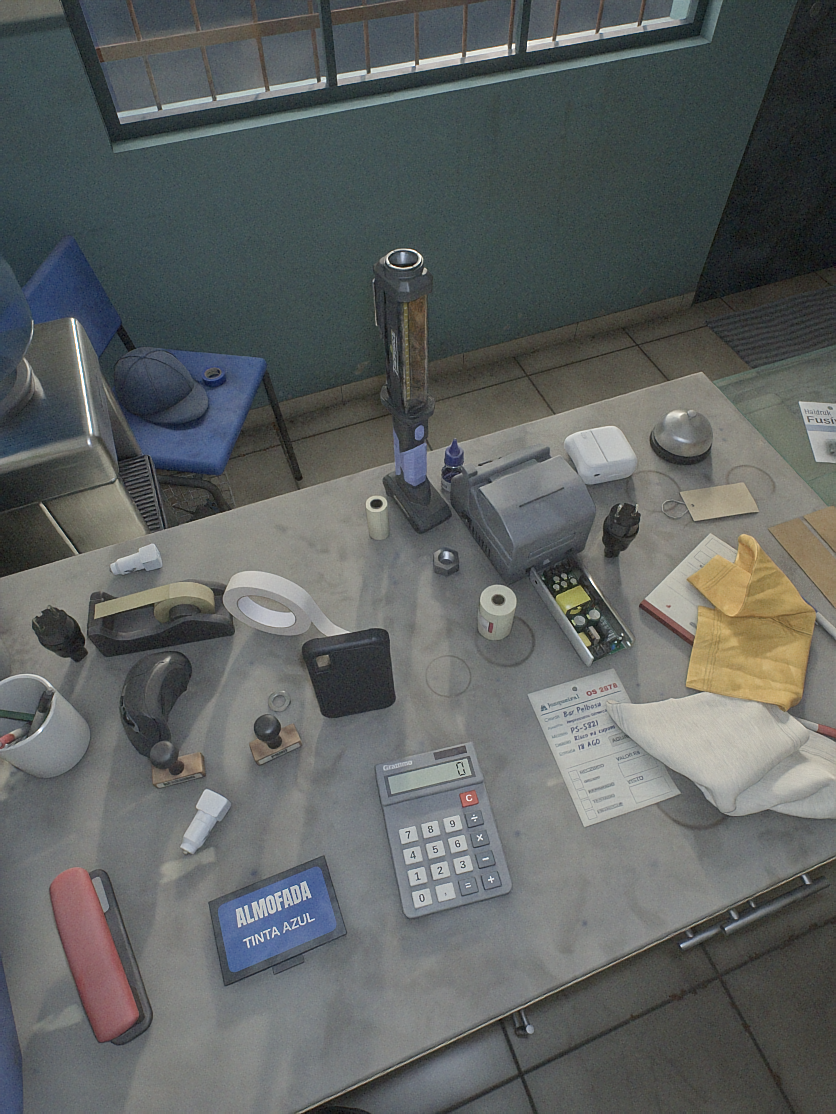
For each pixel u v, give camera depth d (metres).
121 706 0.710
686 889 0.655
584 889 0.656
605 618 0.818
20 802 0.708
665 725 0.734
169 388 1.645
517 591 0.845
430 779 0.695
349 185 1.836
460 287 2.220
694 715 0.741
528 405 2.391
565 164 2.020
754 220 2.460
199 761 0.712
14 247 1.657
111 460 1.010
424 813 0.685
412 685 0.777
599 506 0.919
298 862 0.673
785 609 0.796
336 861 0.673
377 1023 0.598
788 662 0.774
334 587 0.852
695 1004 1.402
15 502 0.992
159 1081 0.577
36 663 0.798
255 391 1.756
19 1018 0.603
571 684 0.774
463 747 0.714
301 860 0.674
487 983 0.614
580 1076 1.338
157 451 1.616
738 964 1.441
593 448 0.929
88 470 0.995
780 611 0.796
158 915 0.648
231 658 0.798
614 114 1.956
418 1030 0.595
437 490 0.938
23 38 1.373
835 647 0.797
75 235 1.686
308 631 0.817
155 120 1.608
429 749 0.735
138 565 0.855
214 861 0.674
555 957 0.625
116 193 1.647
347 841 0.683
